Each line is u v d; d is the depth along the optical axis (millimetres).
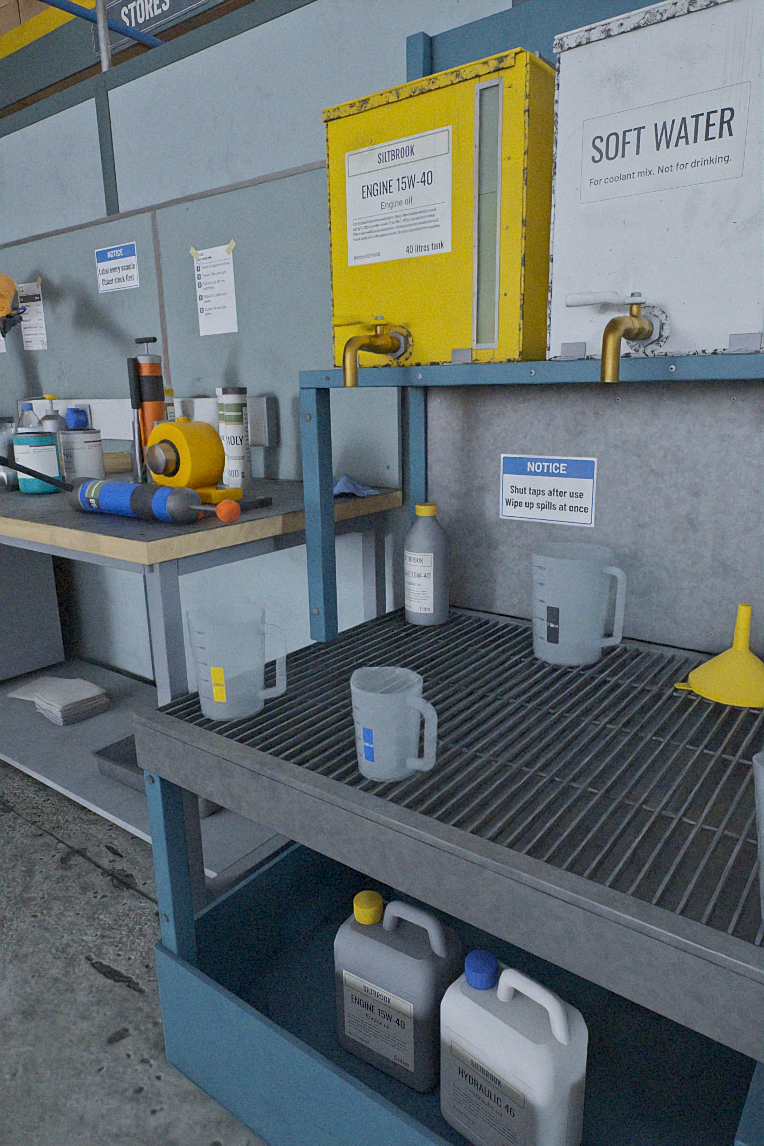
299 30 1648
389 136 1129
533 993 1014
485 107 1038
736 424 1211
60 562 2753
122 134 2068
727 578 1268
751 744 1140
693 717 1236
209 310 1944
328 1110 1010
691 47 867
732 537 1250
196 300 1968
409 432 1691
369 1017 1192
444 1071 1100
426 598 1469
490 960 1091
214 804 1698
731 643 1286
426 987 1118
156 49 1919
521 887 732
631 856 760
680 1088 1175
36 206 2384
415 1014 1134
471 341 1116
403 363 1197
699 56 864
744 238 874
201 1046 1187
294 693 1171
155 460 1440
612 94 928
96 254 2183
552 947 724
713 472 1247
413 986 1124
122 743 1947
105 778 1868
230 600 2201
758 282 875
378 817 834
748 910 783
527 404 1424
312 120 1676
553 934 721
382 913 1239
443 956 1153
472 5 1404
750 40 831
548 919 720
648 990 669
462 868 774
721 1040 636
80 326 2306
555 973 1409
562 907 708
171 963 1191
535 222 1054
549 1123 987
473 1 1402
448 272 1116
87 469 1816
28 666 2533
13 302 2509
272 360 1847
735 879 832
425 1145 902
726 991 624
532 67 991
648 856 875
